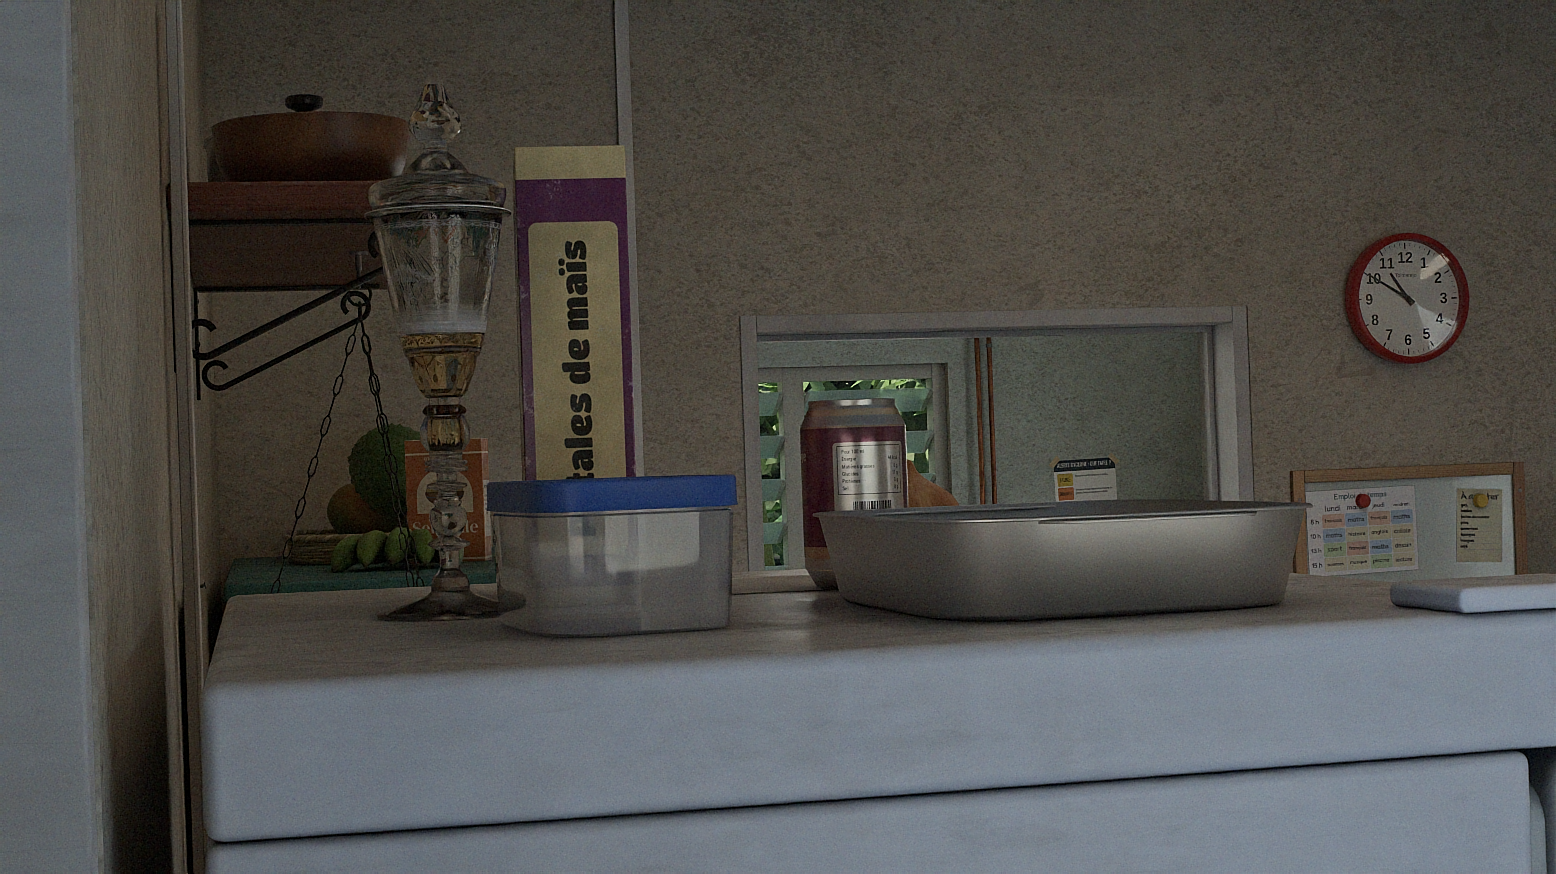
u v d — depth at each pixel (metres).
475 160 3.557
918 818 0.954
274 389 3.479
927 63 3.730
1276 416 3.862
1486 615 1.020
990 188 3.751
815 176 3.683
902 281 3.714
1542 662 1.023
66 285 0.813
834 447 1.364
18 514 0.808
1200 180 3.838
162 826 1.373
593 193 1.305
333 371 3.500
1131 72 3.813
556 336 1.301
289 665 0.965
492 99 3.565
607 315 1.305
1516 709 1.019
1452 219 3.946
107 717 0.942
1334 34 3.900
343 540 2.823
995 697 0.963
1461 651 1.013
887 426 1.369
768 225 3.663
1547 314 3.986
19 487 0.808
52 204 0.813
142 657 1.222
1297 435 3.871
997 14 3.760
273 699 0.894
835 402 1.370
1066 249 3.780
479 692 0.913
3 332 0.808
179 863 1.595
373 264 2.272
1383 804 1.003
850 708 0.948
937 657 0.958
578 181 1.304
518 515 3.562
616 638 1.054
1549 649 1.024
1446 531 3.924
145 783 1.206
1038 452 7.121
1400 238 3.871
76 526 0.813
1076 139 3.788
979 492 7.074
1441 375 3.936
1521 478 3.952
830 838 0.945
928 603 1.100
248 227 1.895
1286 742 0.993
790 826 0.941
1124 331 3.891
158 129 1.660
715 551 3.634
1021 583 1.062
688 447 3.627
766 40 3.668
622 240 1.307
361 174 1.892
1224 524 1.078
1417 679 1.008
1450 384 3.939
